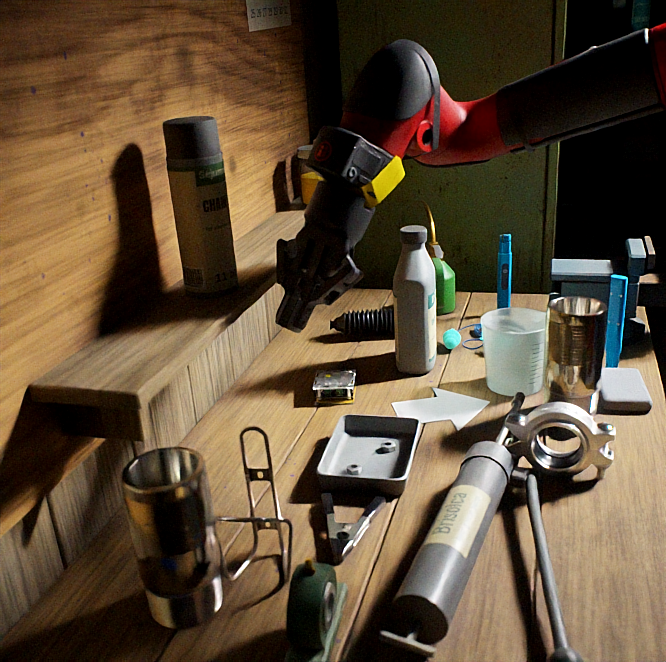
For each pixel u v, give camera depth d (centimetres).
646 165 266.4
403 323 115.6
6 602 73.1
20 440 71.6
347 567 78.3
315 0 150.4
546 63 141.7
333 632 68.4
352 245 87.9
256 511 88.3
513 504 86.5
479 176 153.2
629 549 78.2
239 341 123.1
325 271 88.0
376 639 69.1
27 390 72.2
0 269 67.8
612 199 307.6
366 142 84.7
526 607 71.6
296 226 121.6
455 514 76.2
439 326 136.9
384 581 76.1
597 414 104.1
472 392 112.5
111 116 83.0
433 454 97.4
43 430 74.7
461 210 156.9
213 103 106.6
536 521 78.7
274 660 67.5
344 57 151.1
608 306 124.4
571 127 90.1
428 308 114.5
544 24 139.2
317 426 105.9
